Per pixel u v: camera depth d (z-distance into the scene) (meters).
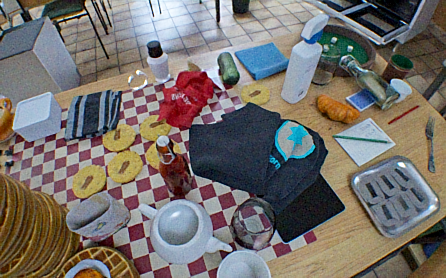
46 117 0.622
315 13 2.409
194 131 0.659
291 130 0.586
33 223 0.375
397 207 0.509
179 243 0.493
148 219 0.531
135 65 2.009
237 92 0.747
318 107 0.674
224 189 0.565
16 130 0.606
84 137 0.661
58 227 0.436
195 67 0.775
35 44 1.261
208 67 0.820
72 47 2.234
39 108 0.653
